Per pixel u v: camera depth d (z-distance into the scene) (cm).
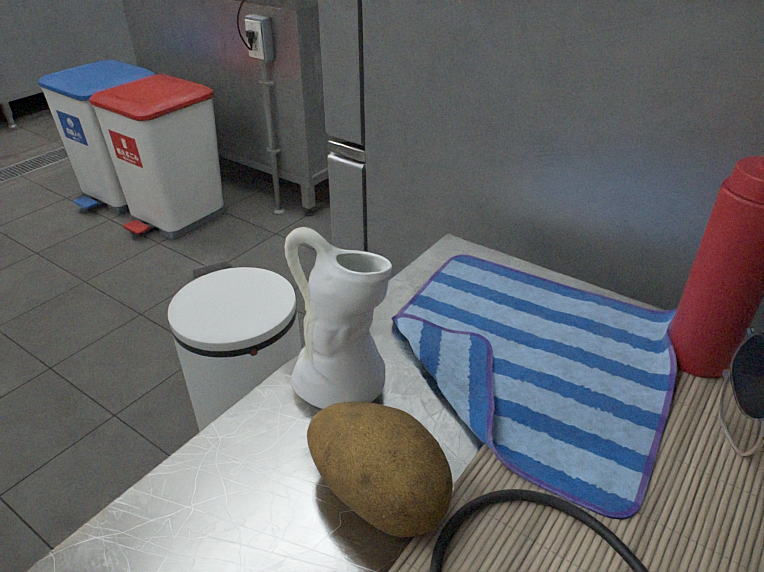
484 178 68.7
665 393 48.4
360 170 79.9
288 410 47.9
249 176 273.3
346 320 43.0
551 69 58.4
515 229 69.5
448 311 57.4
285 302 127.6
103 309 196.5
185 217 230.0
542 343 53.7
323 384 46.0
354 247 87.7
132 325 190.0
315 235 42.1
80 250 224.6
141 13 242.9
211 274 136.3
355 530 39.6
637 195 59.3
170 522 40.0
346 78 74.0
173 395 166.2
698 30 49.9
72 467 147.2
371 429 38.1
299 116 218.5
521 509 40.5
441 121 68.5
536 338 54.3
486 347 53.0
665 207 58.3
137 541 39.0
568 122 59.9
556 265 68.6
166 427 157.2
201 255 221.8
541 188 65.1
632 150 57.6
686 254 59.3
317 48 214.0
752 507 40.6
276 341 124.2
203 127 220.9
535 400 48.0
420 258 65.1
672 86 53.0
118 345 182.6
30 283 208.0
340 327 43.4
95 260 219.3
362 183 80.9
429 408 48.0
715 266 45.2
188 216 231.0
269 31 206.2
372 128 74.8
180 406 163.0
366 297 41.4
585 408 47.3
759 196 41.4
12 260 219.3
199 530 39.6
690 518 40.0
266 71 215.5
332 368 45.2
